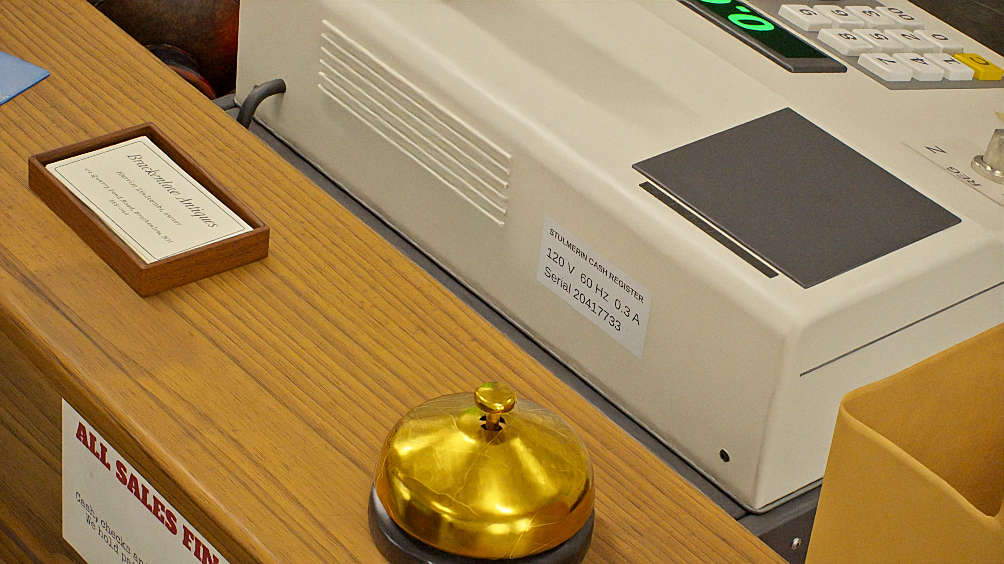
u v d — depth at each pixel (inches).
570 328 43.83
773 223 41.33
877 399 31.89
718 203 41.67
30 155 45.10
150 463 38.86
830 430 41.59
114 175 43.93
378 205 47.41
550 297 44.01
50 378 40.77
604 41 45.88
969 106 48.76
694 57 45.73
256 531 37.38
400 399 40.34
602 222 42.20
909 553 31.02
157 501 40.95
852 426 31.06
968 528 30.06
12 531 45.67
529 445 36.72
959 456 34.12
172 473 38.45
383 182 47.03
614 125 43.49
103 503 42.60
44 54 48.02
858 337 40.66
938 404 33.00
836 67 47.91
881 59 48.83
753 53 47.36
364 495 38.31
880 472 30.99
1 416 44.87
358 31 46.16
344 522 37.75
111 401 39.61
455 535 36.09
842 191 42.36
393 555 36.88
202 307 41.85
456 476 36.27
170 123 46.44
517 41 45.56
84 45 48.44
